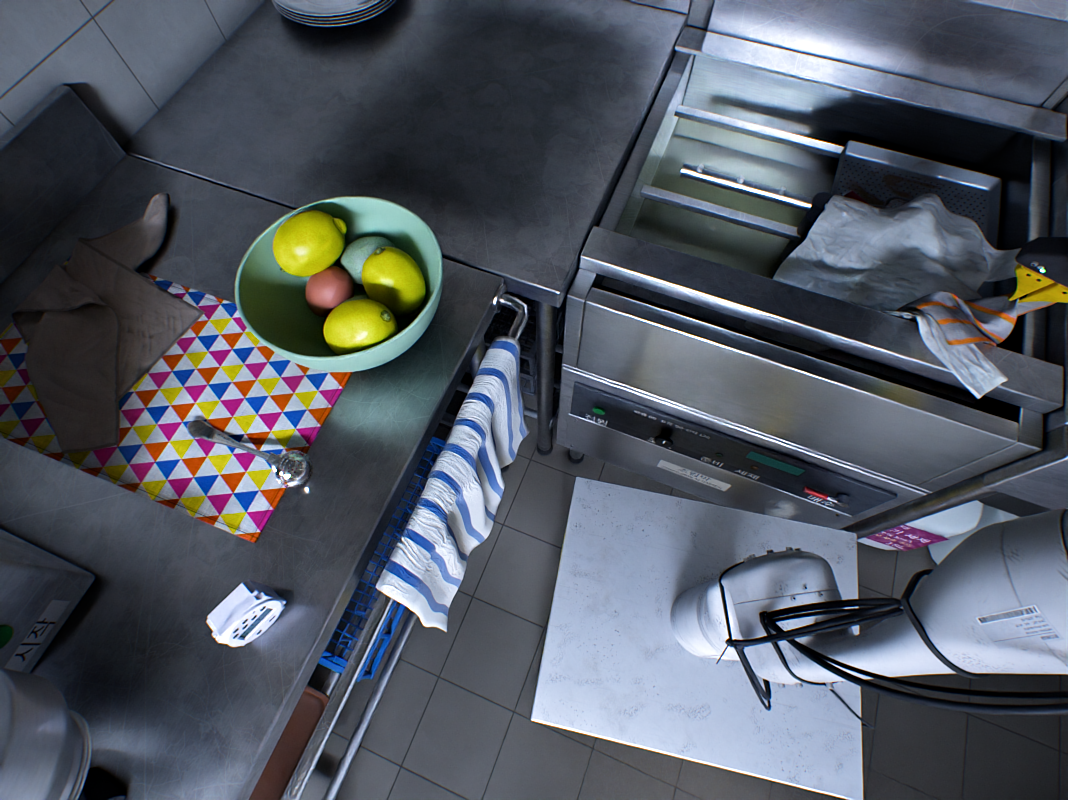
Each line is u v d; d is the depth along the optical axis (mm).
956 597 349
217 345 751
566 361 1000
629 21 1032
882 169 1026
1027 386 713
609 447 1285
